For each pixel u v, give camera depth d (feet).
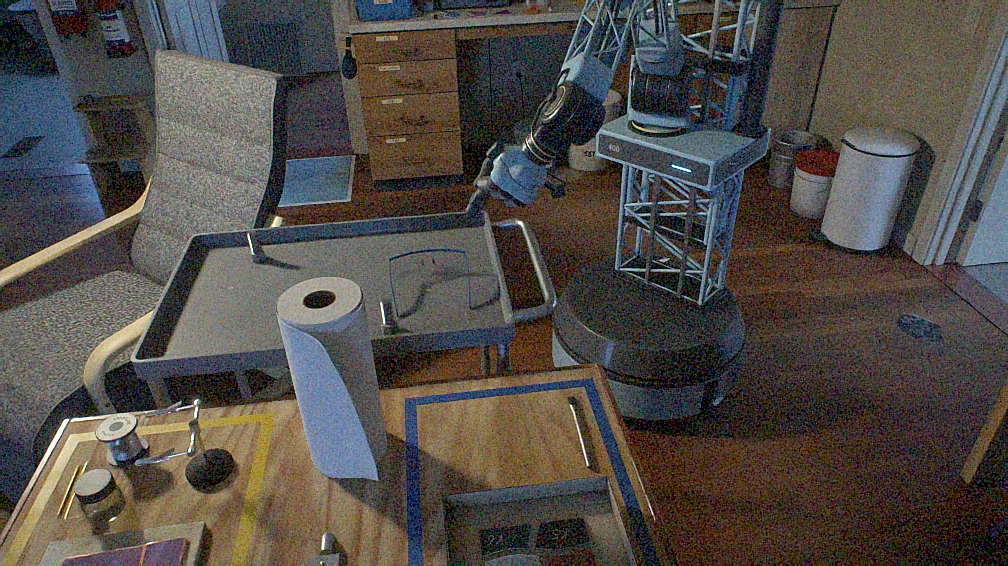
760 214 10.817
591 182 11.934
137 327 5.993
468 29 10.366
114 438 3.342
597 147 6.202
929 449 6.735
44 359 6.049
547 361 7.983
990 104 8.262
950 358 7.850
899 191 9.252
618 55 3.897
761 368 7.788
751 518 6.122
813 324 8.439
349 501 3.221
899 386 7.487
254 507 3.205
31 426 5.630
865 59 10.311
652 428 7.060
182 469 3.409
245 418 3.694
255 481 3.333
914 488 6.350
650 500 3.183
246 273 4.729
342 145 13.622
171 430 3.634
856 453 6.716
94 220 11.214
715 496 6.331
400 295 4.459
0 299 9.350
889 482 6.414
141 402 7.577
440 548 2.999
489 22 10.224
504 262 9.818
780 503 6.248
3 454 5.881
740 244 10.069
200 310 4.374
